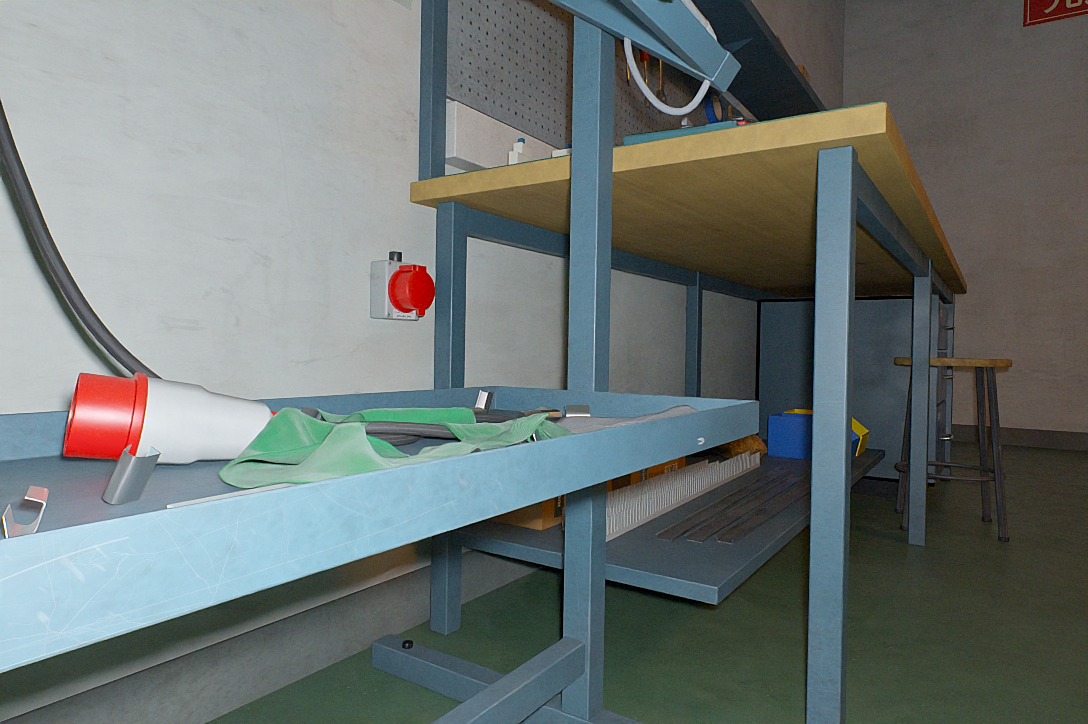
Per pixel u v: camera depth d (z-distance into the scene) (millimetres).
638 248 1702
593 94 851
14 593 178
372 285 1125
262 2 962
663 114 2048
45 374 751
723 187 1055
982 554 1741
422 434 567
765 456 2109
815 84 3777
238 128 935
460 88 1282
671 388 2193
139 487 355
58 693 768
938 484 2677
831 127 812
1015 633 1247
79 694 782
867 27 4343
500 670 1069
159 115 848
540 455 382
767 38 2063
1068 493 2544
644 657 1123
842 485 832
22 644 180
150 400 433
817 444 848
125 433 423
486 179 1105
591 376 851
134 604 203
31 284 739
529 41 1465
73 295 517
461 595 1339
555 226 1417
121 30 809
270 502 240
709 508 1385
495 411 898
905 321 2360
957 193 4066
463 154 1241
